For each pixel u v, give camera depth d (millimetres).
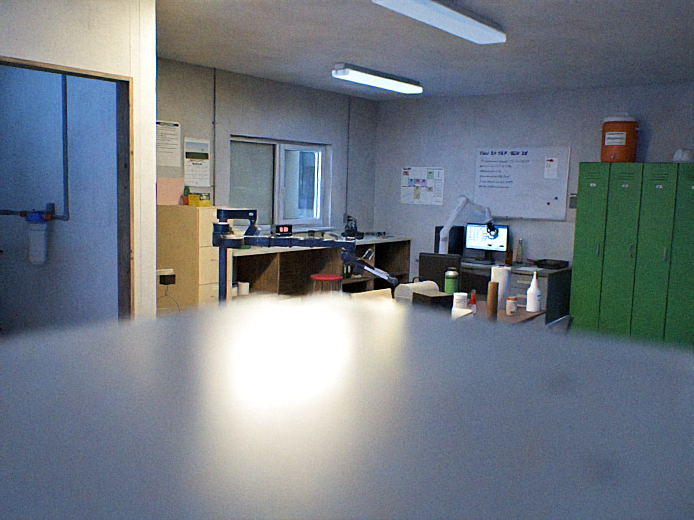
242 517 133
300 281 7641
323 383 223
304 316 332
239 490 145
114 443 168
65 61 3258
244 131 6790
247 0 3939
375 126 8566
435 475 155
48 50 3186
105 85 3786
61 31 3228
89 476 149
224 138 6590
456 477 154
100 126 3843
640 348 303
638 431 187
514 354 269
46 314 4352
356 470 157
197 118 6305
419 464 161
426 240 8272
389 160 8515
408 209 8397
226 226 3323
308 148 7711
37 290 4399
